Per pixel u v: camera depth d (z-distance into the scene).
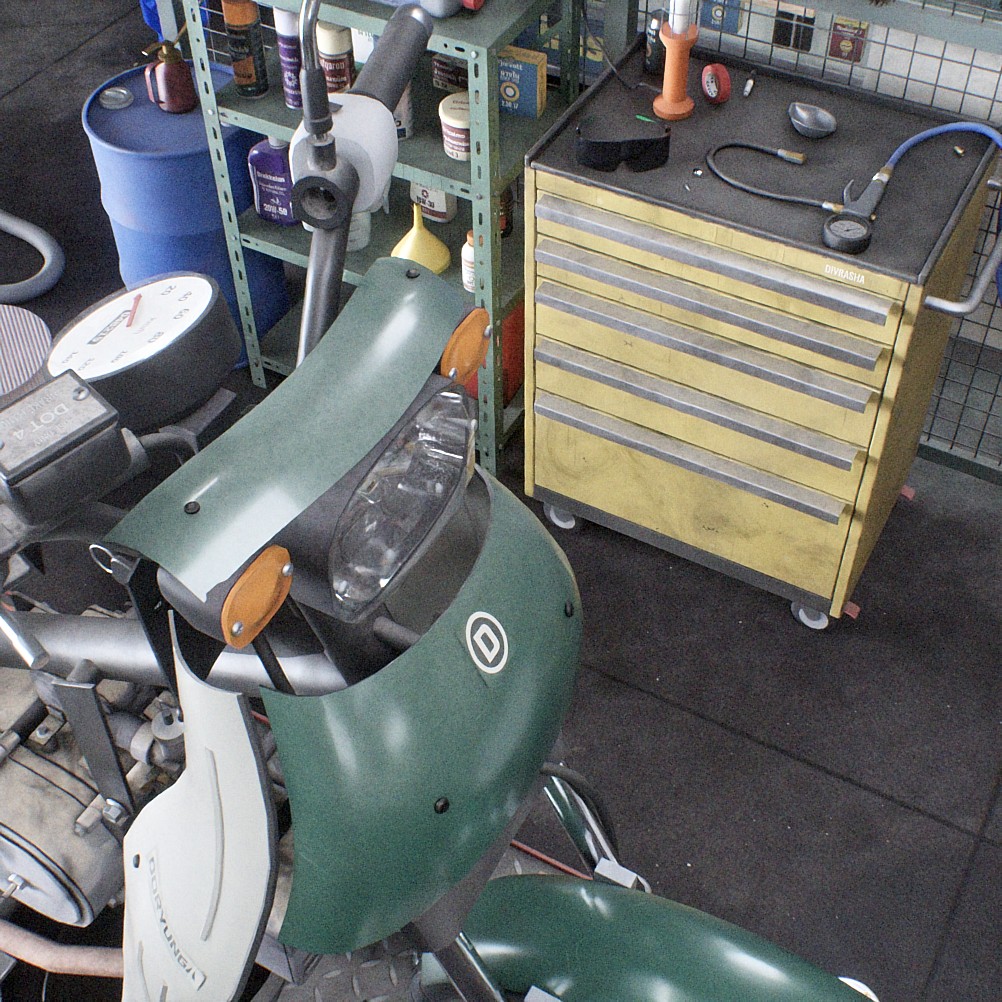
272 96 2.770
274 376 3.311
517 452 3.125
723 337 2.336
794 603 2.735
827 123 2.348
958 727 2.608
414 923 0.889
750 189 2.235
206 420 0.794
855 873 2.406
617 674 2.702
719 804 2.502
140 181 2.947
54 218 3.763
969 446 2.855
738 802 2.504
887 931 2.332
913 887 2.386
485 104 2.410
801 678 2.690
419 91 2.776
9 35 4.452
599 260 2.345
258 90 2.752
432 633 0.783
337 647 0.856
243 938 0.834
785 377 2.276
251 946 0.830
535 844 2.452
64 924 1.579
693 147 2.336
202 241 3.058
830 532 2.500
